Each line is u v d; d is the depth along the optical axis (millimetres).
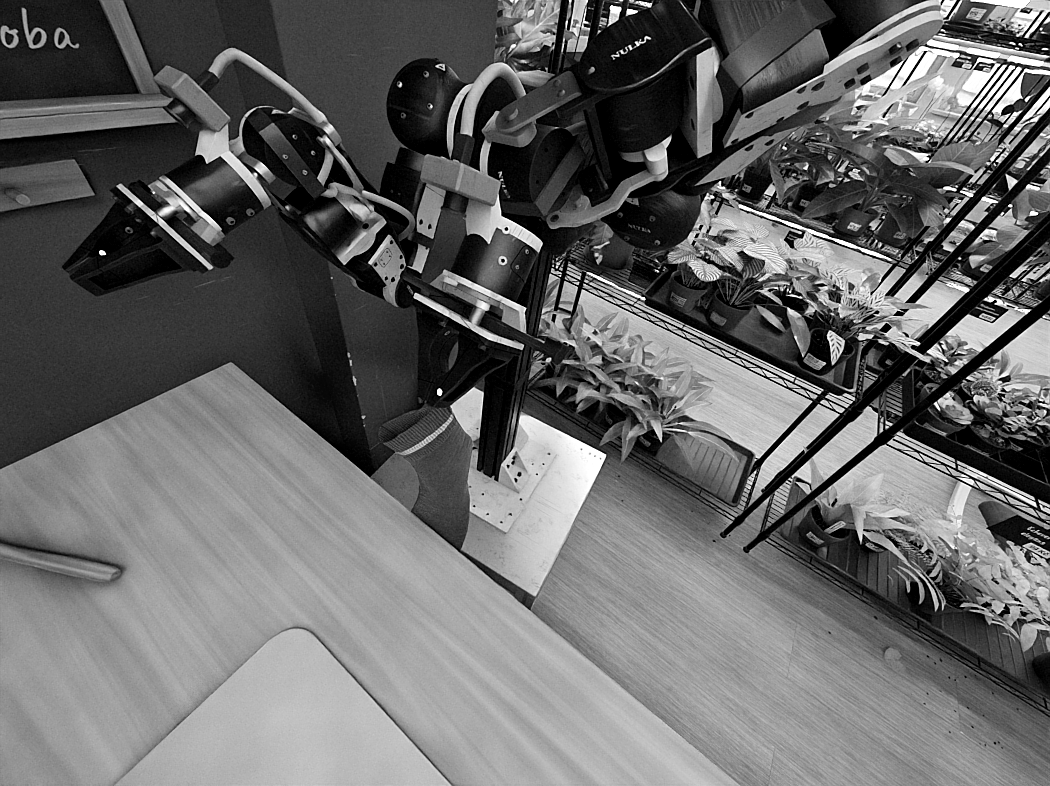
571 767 328
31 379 665
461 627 386
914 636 1322
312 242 439
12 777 283
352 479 476
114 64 564
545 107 257
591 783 323
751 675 1177
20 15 486
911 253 1961
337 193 437
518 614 401
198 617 362
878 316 966
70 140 573
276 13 570
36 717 305
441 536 492
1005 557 1181
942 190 4753
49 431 719
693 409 1432
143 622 354
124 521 409
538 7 1164
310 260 870
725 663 1189
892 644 1295
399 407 1304
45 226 594
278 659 346
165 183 328
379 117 768
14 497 411
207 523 419
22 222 575
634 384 1444
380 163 818
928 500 1737
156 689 325
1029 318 741
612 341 1655
